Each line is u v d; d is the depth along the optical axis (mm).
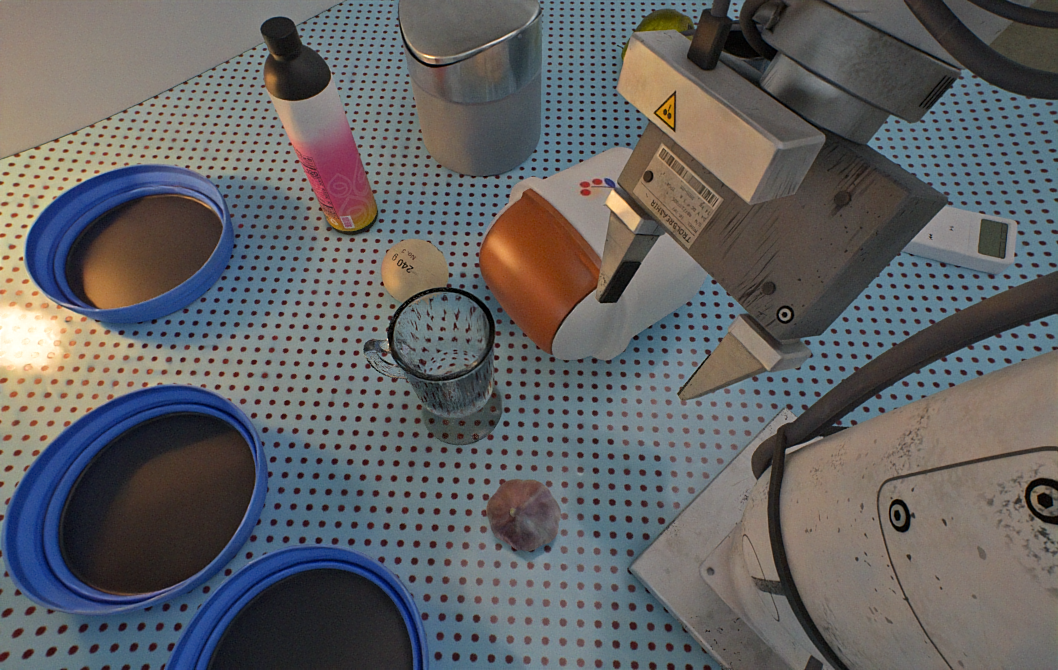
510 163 663
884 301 591
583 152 685
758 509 218
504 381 556
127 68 695
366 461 522
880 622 151
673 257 482
